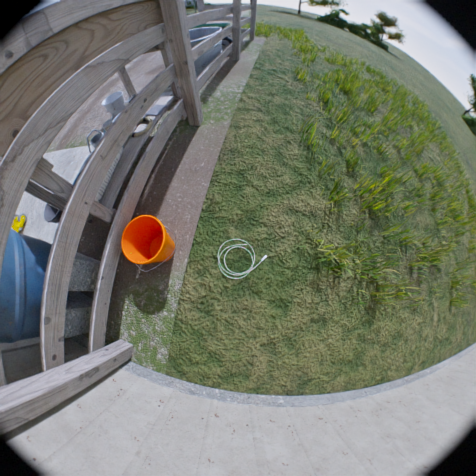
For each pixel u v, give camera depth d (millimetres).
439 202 1171
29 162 252
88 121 1483
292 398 776
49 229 1097
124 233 801
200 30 1332
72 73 253
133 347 887
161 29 448
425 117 1662
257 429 496
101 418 318
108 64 350
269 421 564
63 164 1298
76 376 385
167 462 236
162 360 874
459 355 614
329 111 1363
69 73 242
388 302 868
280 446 379
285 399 767
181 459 267
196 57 932
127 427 341
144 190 1167
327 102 1463
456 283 868
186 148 1262
